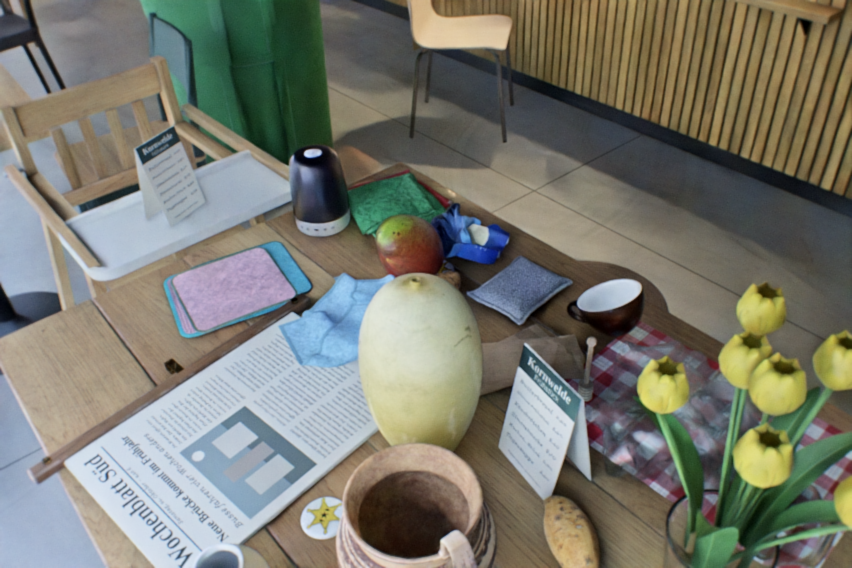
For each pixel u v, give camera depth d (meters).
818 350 0.535
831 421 0.958
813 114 2.548
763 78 2.624
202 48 2.461
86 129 1.705
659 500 0.875
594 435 0.956
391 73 3.891
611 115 3.323
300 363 1.066
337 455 0.939
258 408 1.004
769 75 2.603
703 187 2.857
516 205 2.804
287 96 2.641
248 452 0.946
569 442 0.898
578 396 0.790
